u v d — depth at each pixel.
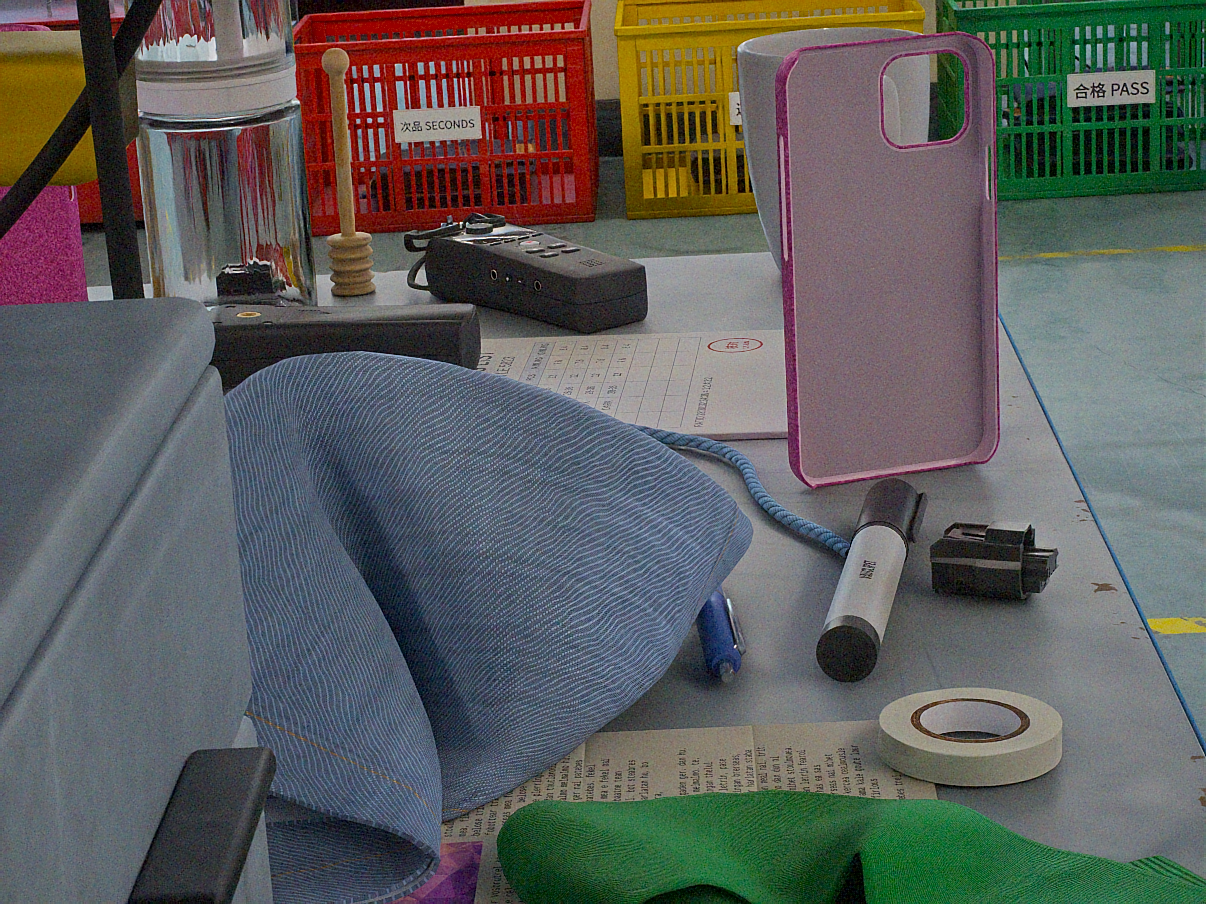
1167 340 4.190
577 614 0.736
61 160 0.616
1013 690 0.765
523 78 5.580
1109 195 5.204
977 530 0.841
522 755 0.713
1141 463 3.614
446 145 5.202
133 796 0.434
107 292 1.297
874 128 0.923
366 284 1.264
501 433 0.757
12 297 1.101
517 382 0.768
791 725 0.748
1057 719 0.722
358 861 0.675
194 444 0.500
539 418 0.762
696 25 5.125
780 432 1.007
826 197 0.925
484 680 0.730
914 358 0.950
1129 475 3.568
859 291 0.937
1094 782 0.704
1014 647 0.796
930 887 0.632
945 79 5.355
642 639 0.750
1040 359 4.128
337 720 0.689
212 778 0.466
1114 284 4.543
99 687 0.414
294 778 0.669
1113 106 5.233
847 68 0.915
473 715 0.729
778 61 1.198
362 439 0.760
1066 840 0.672
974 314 0.952
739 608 0.840
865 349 0.943
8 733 0.361
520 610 0.732
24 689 0.373
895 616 0.826
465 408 0.758
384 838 0.685
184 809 0.455
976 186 0.939
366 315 1.101
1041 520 0.903
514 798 0.712
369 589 0.746
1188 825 0.676
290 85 1.154
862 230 0.932
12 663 0.363
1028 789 0.702
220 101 1.132
